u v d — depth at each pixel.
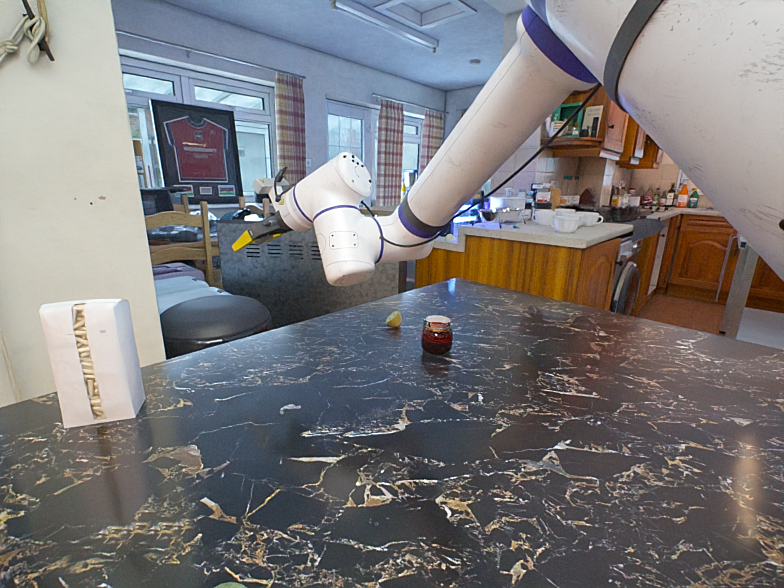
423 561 0.407
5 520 0.447
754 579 0.395
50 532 0.433
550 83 0.458
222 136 3.535
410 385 0.760
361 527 0.446
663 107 0.216
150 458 0.550
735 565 0.409
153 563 0.400
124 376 0.618
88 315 0.580
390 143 4.787
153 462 0.542
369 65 4.397
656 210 3.536
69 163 0.814
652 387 0.768
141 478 0.513
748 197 0.190
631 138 3.108
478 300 1.320
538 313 1.198
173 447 0.573
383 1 2.832
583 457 0.567
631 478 0.528
